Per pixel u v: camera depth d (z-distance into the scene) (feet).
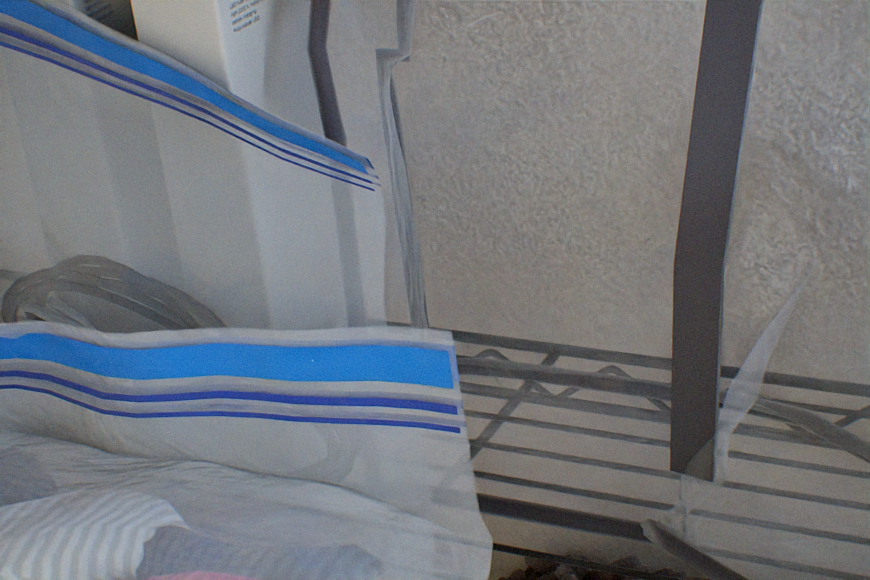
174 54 2.004
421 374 1.778
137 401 1.892
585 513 2.089
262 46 2.029
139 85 2.016
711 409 1.900
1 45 2.086
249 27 2.001
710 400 1.893
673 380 1.900
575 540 3.012
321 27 1.969
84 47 2.031
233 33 1.975
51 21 2.042
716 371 1.863
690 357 1.869
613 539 2.971
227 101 1.950
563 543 3.027
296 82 2.100
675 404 1.921
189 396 1.875
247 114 1.941
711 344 1.844
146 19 2.001
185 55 1.996
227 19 1.962
